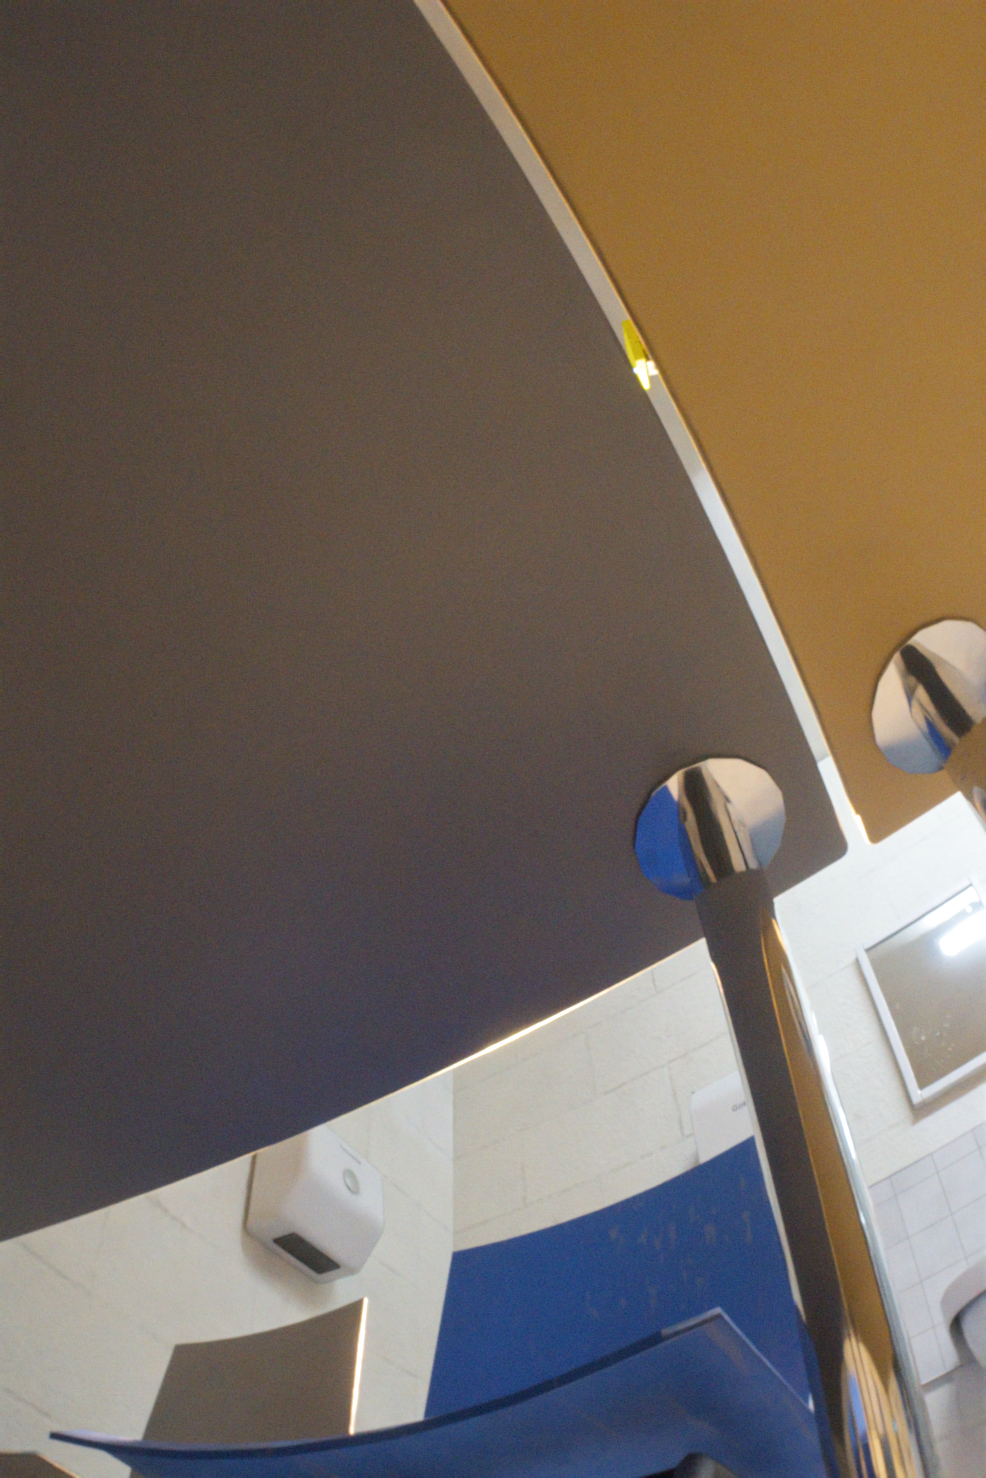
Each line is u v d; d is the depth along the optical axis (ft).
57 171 1.063
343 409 1.274
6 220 1.089
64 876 1.678
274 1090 1.985
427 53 1.023
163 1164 2.150
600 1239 2.680
